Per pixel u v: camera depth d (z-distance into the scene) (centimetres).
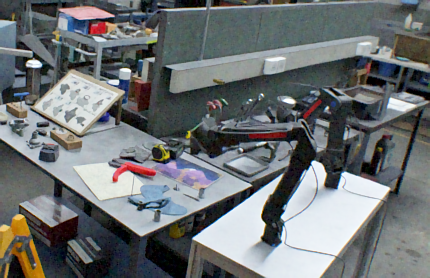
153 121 263.6
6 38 542.2
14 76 581.5
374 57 571.0
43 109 274.4
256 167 243.6
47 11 1028.0
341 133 211.8
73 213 283.9
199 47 270.1
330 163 213.5
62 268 257.5
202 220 298.7
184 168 225.4
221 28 278.2
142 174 216.6
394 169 409.3
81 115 259.2
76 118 259.0
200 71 260.5
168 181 212.7
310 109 221.3
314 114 220.3
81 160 224.0
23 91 578.1
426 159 496.0
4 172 387.7
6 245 121.7
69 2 1058.4
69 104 269.3
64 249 272.8
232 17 282.0
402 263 321.9
